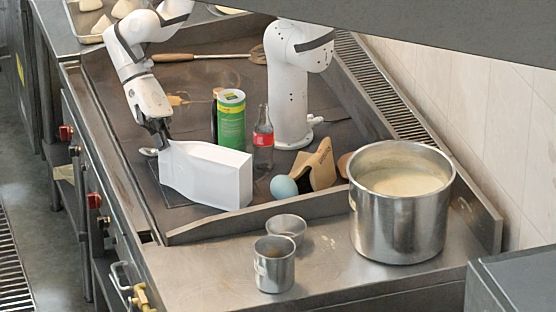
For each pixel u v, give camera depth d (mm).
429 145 3558
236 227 3600
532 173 3335
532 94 3269
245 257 3528
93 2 4539
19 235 5111
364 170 3584
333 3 2101
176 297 3406
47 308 4786
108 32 3718
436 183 3558
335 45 4145
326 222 3641
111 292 4472
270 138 3770
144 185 3778
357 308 3468
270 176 3806
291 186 3679
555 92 3164
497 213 3479
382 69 4030
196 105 4093
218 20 4359
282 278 3395
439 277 3494
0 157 5510
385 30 2148
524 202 3400
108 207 3887
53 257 5007
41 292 4853
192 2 3709
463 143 3675
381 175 3588
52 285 4883
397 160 3602
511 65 3345
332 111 4062
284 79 3821
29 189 5338
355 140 3942
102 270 4561
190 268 3495
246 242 3576
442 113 3770
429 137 3754
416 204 3403
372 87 3957
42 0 4609
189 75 4227
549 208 3284
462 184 3606
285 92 3837
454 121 3705
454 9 2164
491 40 2209
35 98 5081
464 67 3593
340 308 3454
